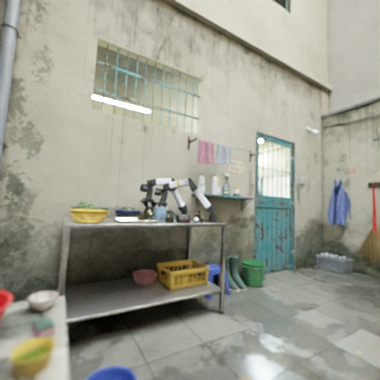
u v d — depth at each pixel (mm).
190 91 3781
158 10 2379
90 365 1194
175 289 1787
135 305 1493
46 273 1740
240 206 2832
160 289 1794
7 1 1636
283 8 3629
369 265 3166
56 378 587
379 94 3445
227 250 2684
